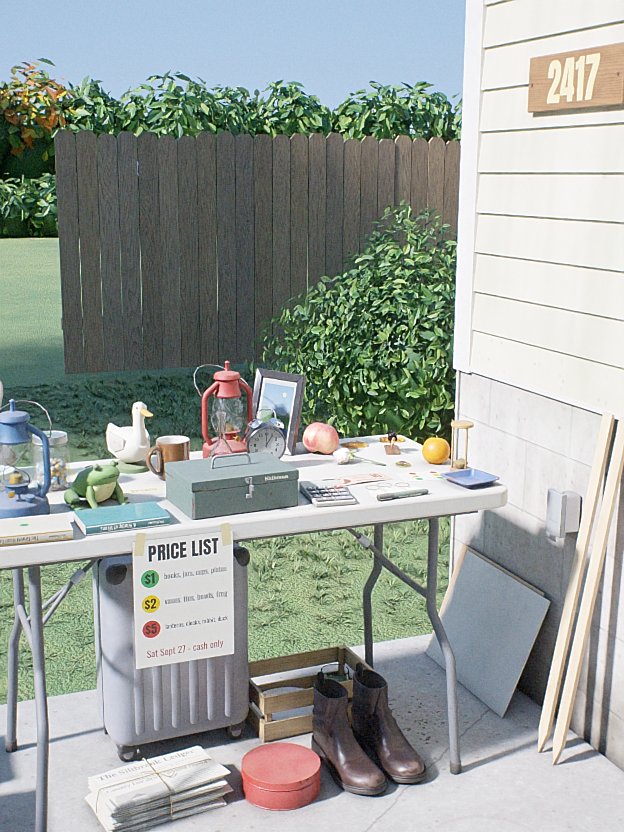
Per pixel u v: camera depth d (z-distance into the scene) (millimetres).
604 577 2783
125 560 2687
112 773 2585
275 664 3084
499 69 3048
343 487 2516
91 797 2575
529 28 2895
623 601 2718
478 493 2538
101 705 2830
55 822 2517
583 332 2783
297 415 2849
